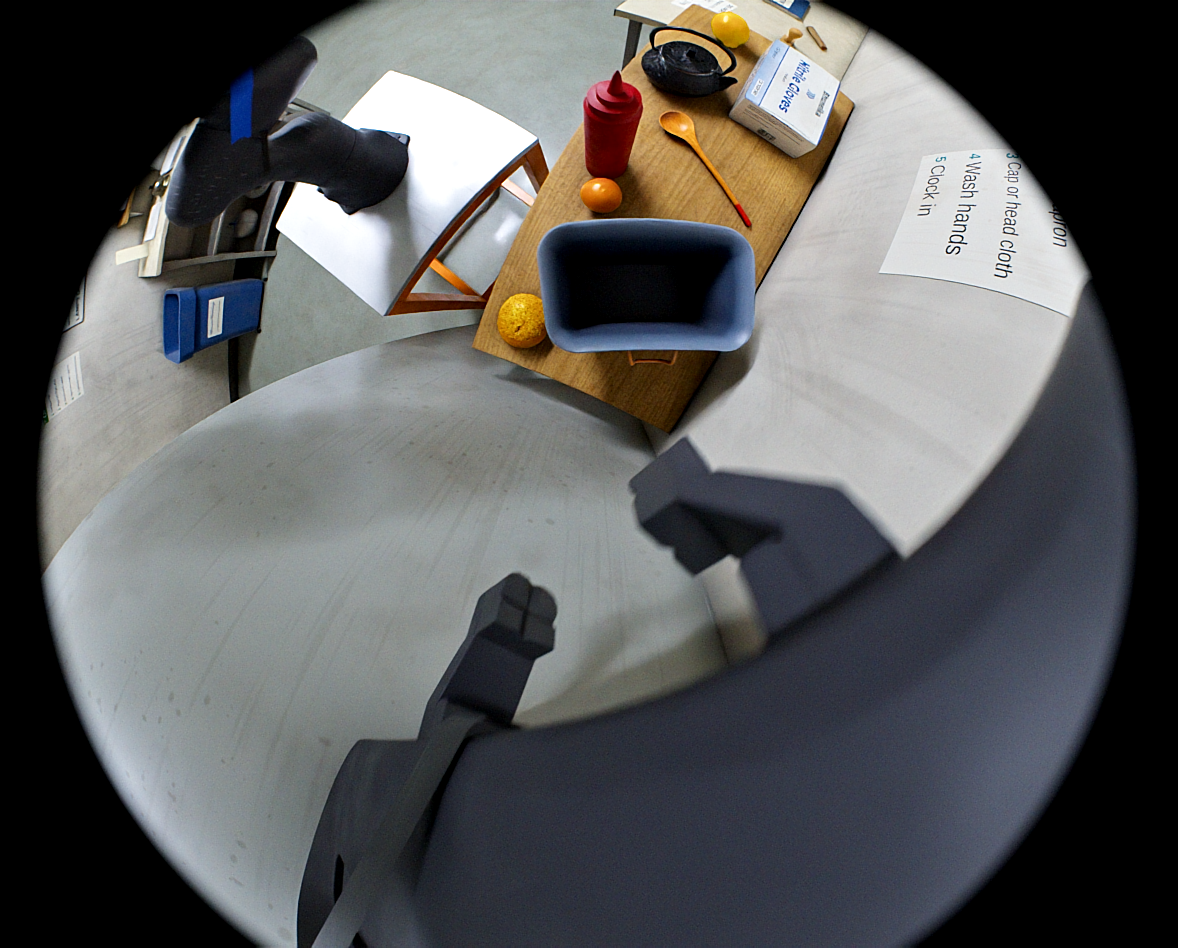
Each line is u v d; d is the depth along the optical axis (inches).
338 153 5.19
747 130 7.04
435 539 7.24
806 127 4.83
